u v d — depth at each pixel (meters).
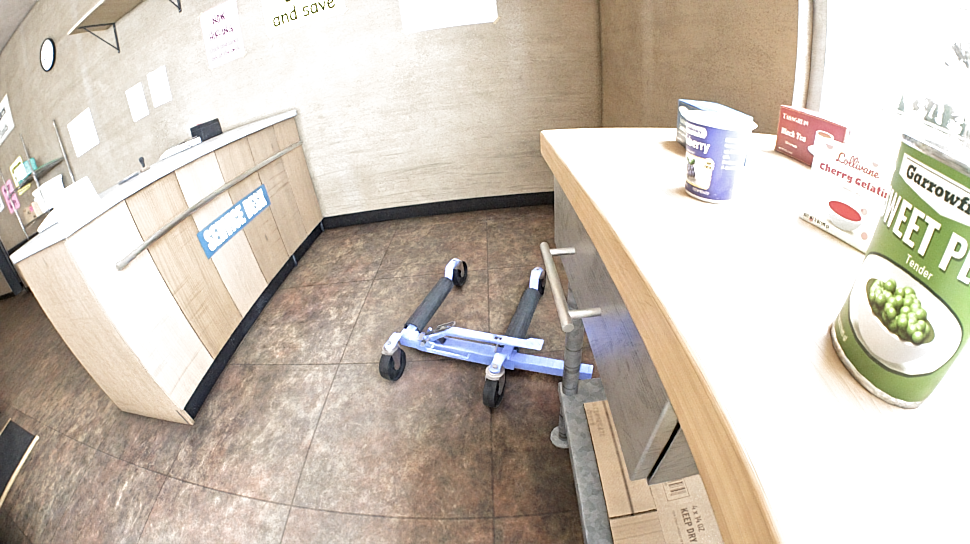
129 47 1.515
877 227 0.105
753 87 0.714
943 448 0.063
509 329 1.262
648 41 1.242
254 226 1.641
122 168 2.075
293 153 2.035
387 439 1.052
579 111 2.074
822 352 0.129
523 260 1.864
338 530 0.794
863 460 0.080
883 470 0.073
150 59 1.620
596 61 1.885
